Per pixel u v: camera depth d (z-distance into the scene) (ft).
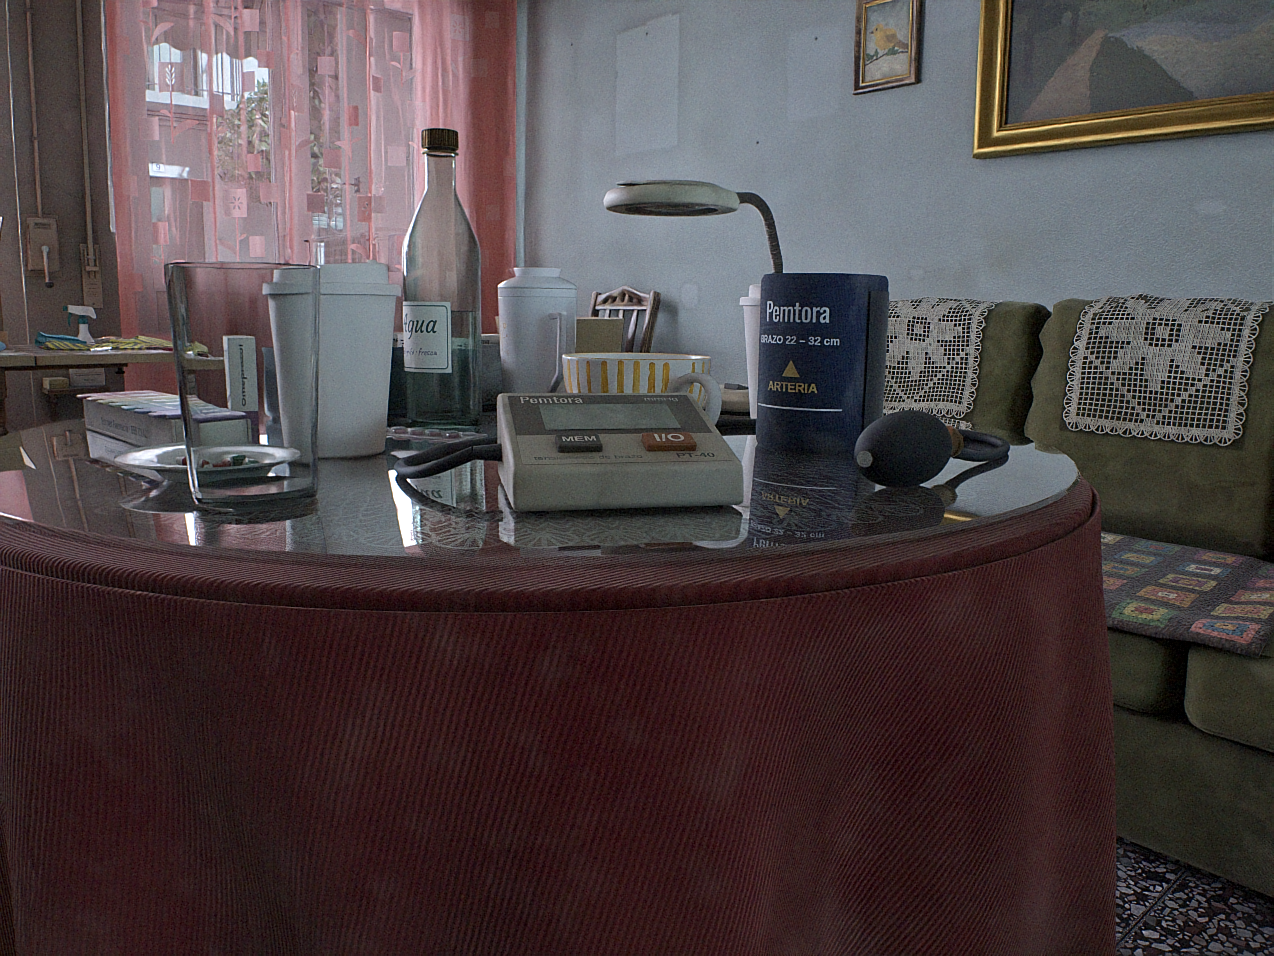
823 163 8.942
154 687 1.346
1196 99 6.353
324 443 2.076
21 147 9.338
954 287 8.028
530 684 1.241
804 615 1.343
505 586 1.278
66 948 1.431
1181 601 4.487
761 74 9.402
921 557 1.468
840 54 8.646
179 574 1.304
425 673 1.240
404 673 1.241
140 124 9.701
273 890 1.354
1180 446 5.590
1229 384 5.392
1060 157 7.187
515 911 1.257
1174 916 4.279
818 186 9.019
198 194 9.903
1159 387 5.702
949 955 1.619
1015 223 7.537
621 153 11.188
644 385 2.072
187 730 1.351
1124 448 5.857
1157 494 5.682
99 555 1.392
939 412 6.865
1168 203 6.617
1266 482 5.217
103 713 1.372
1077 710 1.759
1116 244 6.938
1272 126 5.954
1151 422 5.727
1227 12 6.126
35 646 1.374
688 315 10.605
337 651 1.241
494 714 1.241
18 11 9.113
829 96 8.798
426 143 2.698
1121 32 6.682
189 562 1.364
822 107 8.875
